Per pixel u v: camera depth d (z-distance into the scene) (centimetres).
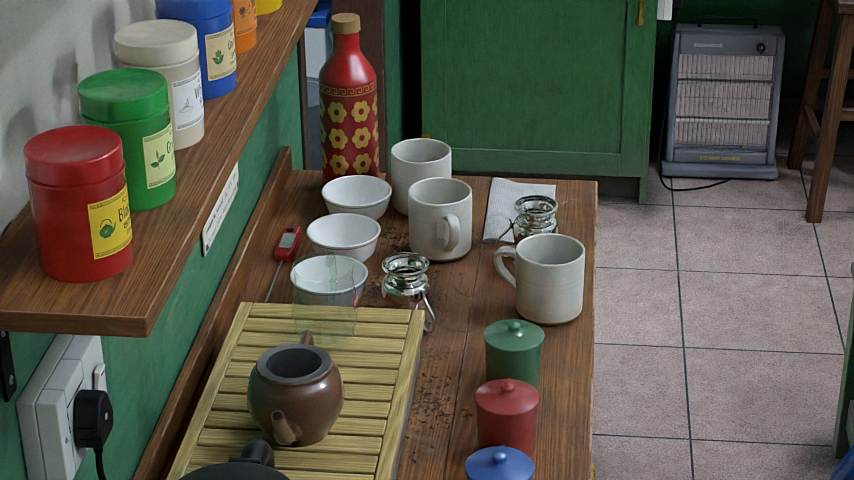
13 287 116.0
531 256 200.4
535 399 169.8
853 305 282.7
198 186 131.0
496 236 217.5
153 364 171.0
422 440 175.7
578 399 182.6
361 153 226.0
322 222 213.4
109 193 114.4
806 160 415.3
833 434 303.3
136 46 132.8
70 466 132.7
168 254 120.3
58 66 136.4
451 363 190.0
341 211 217.8
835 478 223.6
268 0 168.3
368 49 347.3
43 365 133.8
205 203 128.3
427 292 195.0
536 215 206.5
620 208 391.2
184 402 178.8
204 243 189.9
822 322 340.9
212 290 197.2
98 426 132.5
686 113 402.1
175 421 175.1
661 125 432.1
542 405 181.6
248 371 177.4
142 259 119.6
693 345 333.2
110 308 113.1
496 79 380.6
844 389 289.0
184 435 177.0
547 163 388.7
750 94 397.9
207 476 133.0
